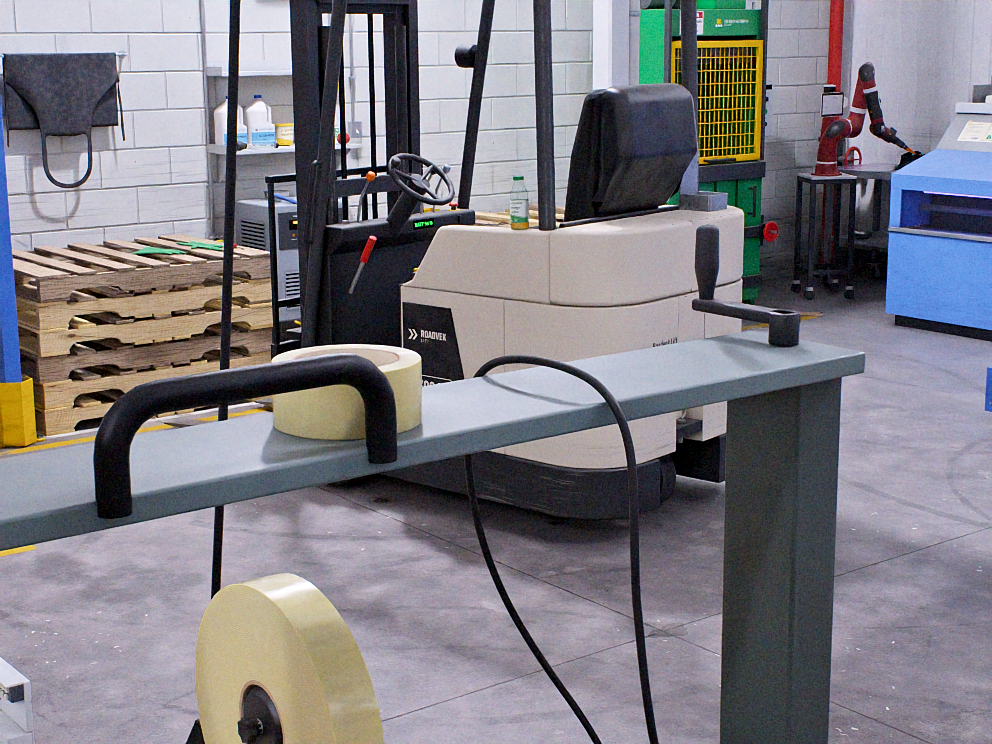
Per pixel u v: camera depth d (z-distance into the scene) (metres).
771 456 1.439
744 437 1.463
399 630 4.889
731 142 9.925
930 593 5.178
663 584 5.278
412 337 5.975
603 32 8.461
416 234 6.656
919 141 11.356
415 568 5.456
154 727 4.221
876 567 5.431
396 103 6.824
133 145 8.495
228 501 1.032
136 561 5.556
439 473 6.006
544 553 5.602
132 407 0.968
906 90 11.387
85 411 7.406
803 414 1.410
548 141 5.463
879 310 10.426
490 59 9.854
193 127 8.688
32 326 7.275
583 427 1.215
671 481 6.041
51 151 8.218
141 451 1.091
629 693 4.410
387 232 6.494
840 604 5.083
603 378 1.310
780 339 1.432
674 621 4.946
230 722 1.483
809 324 9.949
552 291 5.499
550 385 1.285
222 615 1.466
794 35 11.497
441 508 6.144
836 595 5.164
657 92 5.693
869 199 11.780
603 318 5.462
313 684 1.344
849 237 10.783
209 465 1.054
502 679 4.512
